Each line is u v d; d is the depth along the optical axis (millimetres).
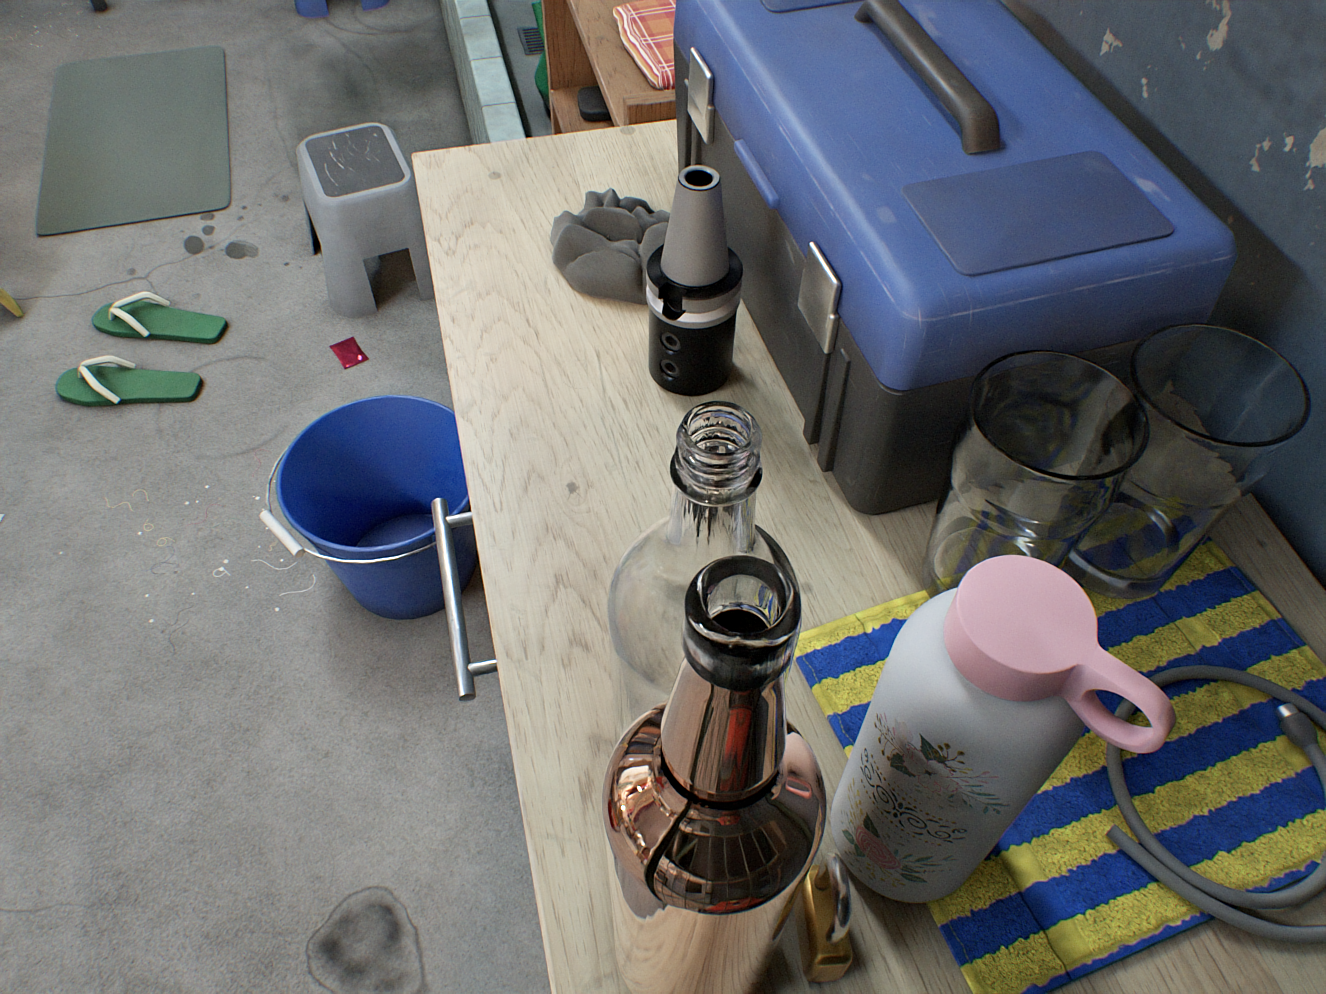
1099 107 620
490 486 664
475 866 1363
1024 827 527
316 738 1472
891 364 540
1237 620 605
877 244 541
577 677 581
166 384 1873
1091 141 598
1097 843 522
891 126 606
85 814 1400
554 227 812
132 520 1704
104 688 1516
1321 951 496
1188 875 506
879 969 488
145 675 1530
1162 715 334
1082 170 577
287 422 1841
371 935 1309
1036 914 501
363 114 2443
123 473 1765
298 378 1909
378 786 1429
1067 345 561
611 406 709
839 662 583
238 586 1627
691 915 327
